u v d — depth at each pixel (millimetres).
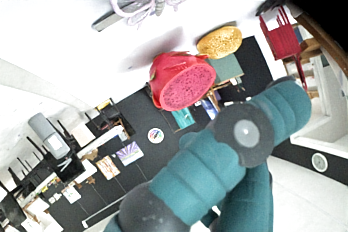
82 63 100
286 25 63
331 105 1312
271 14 72
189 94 180
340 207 1150
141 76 223
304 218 1508
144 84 3149
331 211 1235
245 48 1441
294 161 2156
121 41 90
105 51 97
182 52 123
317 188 1564
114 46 94
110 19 55
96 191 5119
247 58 1582
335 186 1328
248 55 1512
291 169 2166
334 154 1193
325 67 960
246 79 1999
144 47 117
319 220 1322
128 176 4840
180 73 136
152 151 4409
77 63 96
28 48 51
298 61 95
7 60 50
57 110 1870
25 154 2737
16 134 1644
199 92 180
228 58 1601
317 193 1526
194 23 88
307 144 1617
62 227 5859
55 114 1965
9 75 63
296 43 72
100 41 79
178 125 3950
